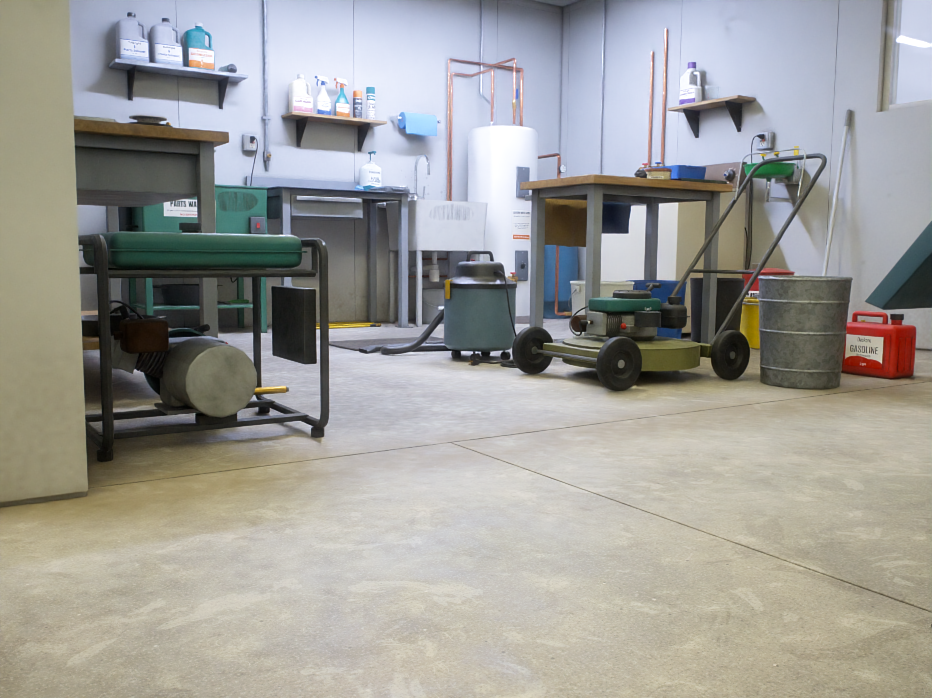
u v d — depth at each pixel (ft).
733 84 18.576
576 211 14.941
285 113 19.355
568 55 23.066
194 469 6.518
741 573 4.470
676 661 3.491
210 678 3.318
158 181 9.618
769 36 17.754
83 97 17.124
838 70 16.495
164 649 3.557
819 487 6.162
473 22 21.734
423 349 14.586
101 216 17.506
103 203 11.777
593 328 11.361
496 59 22.201
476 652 3.555
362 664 3.442
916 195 15.349
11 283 5.389
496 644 3.630
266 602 4.045
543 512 5.503
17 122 5.324
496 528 5.172
